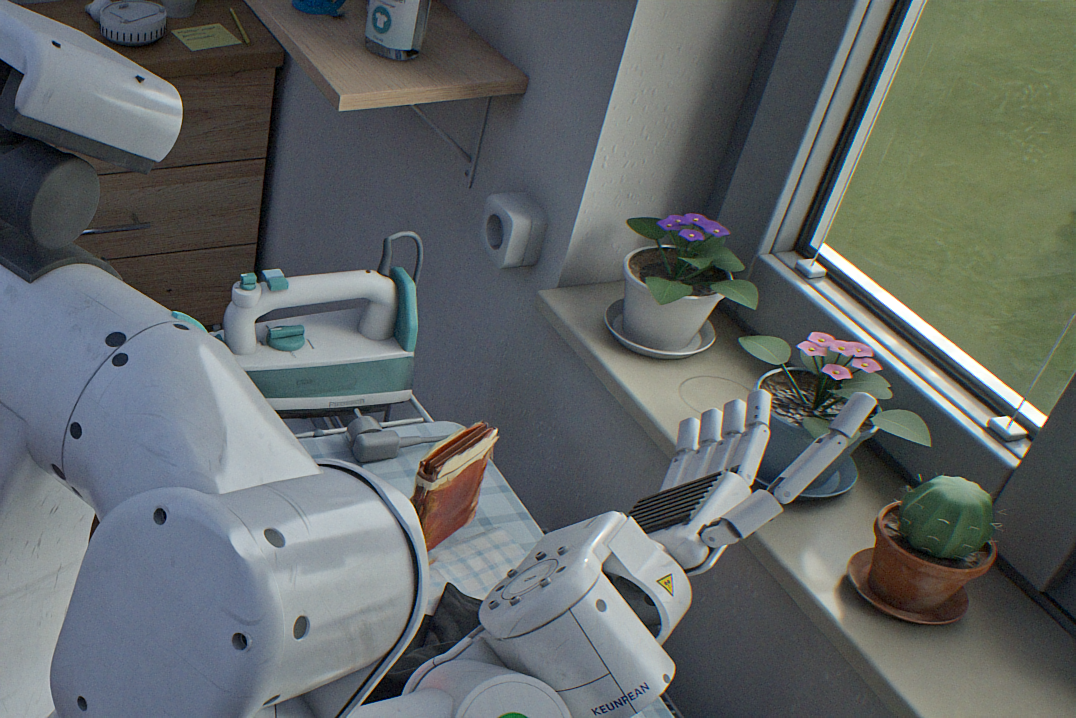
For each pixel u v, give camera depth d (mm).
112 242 2314
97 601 579
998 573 1085
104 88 602
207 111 2186
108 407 592
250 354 1409
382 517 596
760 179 1288
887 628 1041
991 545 1015
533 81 1429
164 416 580
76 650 593
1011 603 1059
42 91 582
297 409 1431
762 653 1177
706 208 1400
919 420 1092
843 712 1086
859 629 1040
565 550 832
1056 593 1043
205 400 591
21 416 633
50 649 826
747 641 1195
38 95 582
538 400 1506
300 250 2214
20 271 648
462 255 1643
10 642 792
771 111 1261
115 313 620
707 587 1243
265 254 2398
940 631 1037
